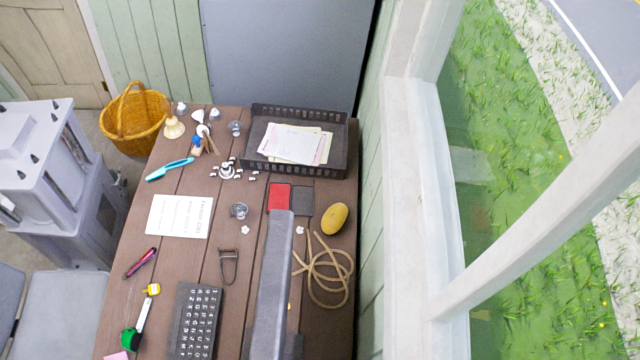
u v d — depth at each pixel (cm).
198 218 107.3
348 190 118.6
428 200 71.9
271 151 122.7
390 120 88.8
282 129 128.6
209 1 113.2
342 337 92.5
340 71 138.7
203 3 113.8
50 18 160.0
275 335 52.2
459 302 48.4
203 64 194.2
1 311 96.5
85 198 133.5
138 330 85.1
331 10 116.1
